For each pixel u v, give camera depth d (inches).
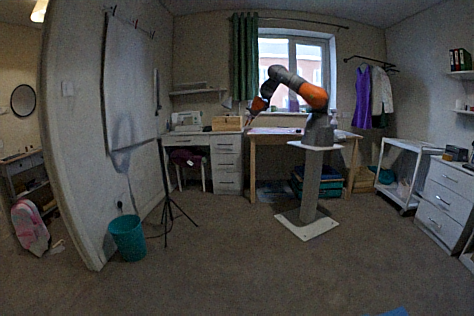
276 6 71.72
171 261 43.99
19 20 21.24
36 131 51.95
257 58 77.70
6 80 28.33
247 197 82.15
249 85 81.70
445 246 34.79
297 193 79.90
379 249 44.08
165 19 68.25
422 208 48.27
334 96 89.73
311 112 52.15
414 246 41.23
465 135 37.26
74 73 28.66
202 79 87.48
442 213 38.32
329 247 48.59
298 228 58.21
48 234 39.45
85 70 32.03
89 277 32.50
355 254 44.15
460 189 31.71
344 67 82.72
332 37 80.50
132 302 29.49
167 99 84.16
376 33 74.32
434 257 34.07
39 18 25.15
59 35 20.52
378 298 28.79
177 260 44.60
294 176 85.53
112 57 38.90
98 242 38.33
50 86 22.20
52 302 20.61
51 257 33.64
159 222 61.61
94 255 35.13
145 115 62.88
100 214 40.83
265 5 71.29
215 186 83.16
